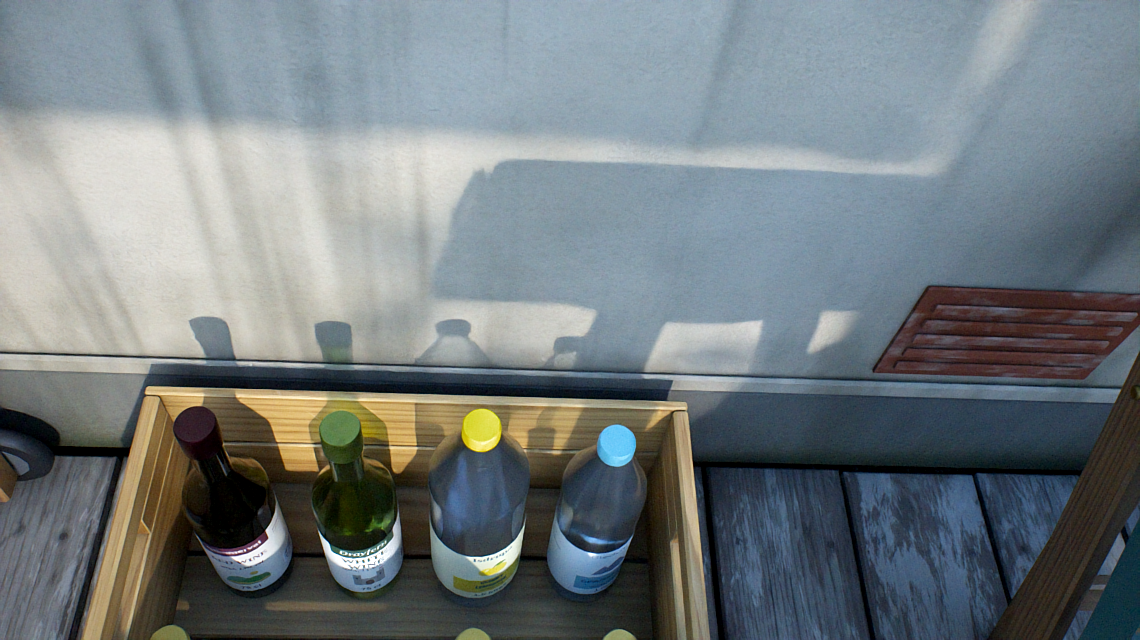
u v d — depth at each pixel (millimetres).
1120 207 778
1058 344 929
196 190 741
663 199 760
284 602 979
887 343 936
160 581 911
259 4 604
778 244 808
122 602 844
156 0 600
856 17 621
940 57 649
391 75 652
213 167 721
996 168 738
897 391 996
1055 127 704
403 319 887
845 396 1005
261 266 819
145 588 870
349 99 669
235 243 794
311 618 972
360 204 758
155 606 900
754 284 853
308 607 978
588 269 831
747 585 1045
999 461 1135
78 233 780
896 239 806
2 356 914
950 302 875
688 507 874
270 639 964
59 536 1007
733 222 784
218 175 728
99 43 626
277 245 797
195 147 704
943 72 659
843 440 1084
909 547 1088
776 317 896
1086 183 754
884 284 857
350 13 611
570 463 1022
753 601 1036
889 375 985
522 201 758
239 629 960
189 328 892
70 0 599
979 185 753
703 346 934
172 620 952
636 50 639
